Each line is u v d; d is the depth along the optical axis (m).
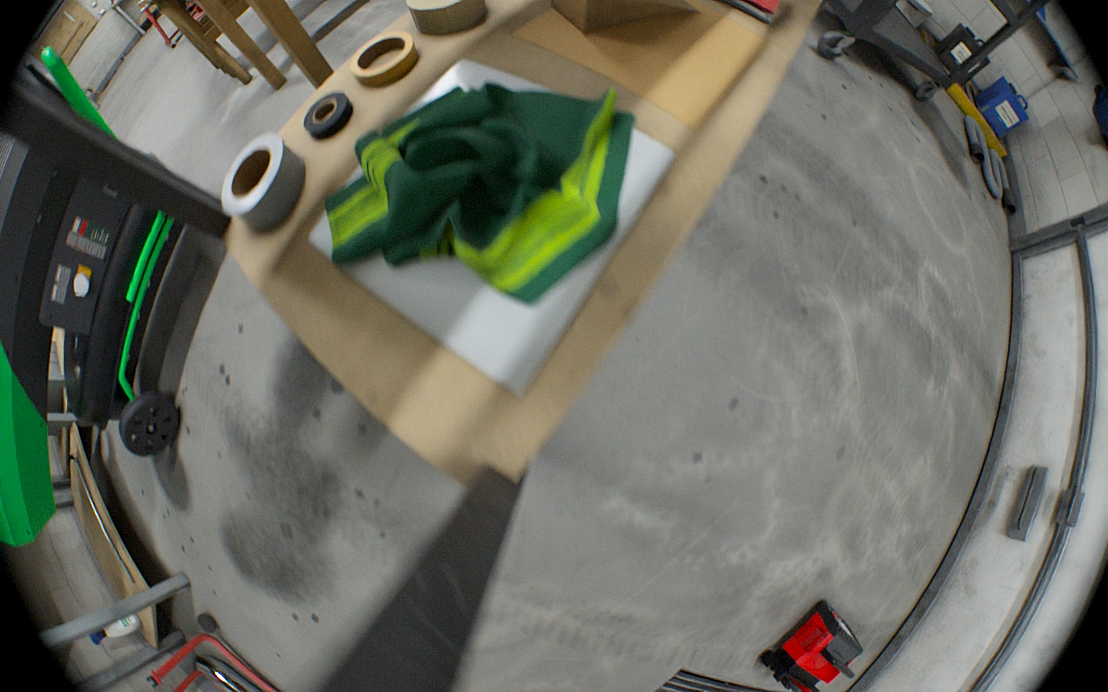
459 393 0.303
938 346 0.582
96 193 0.226
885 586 0.504
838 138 0.649
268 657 0.482
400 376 0.305
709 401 0.575
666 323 0.592
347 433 0.570
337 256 0.301
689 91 0.342
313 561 0.535
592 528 0.550
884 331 0.588
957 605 0.329
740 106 0.341
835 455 0.558
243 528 0.538
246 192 0.311
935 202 0.635
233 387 0.579
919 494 0.535
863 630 0.486
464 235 0.281
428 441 0.298
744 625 0.514
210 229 0.304
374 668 0.060
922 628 0.393
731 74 0.348
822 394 0.574
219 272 0.612
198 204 0.266
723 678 0.493
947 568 0.451
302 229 0.324
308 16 0.735
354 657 0.060
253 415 0.572
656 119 0.336
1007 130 0.532
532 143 0.303
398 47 0.354
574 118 0.331
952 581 0.407
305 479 0.558
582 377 0.304
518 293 0.296
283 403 0.576
